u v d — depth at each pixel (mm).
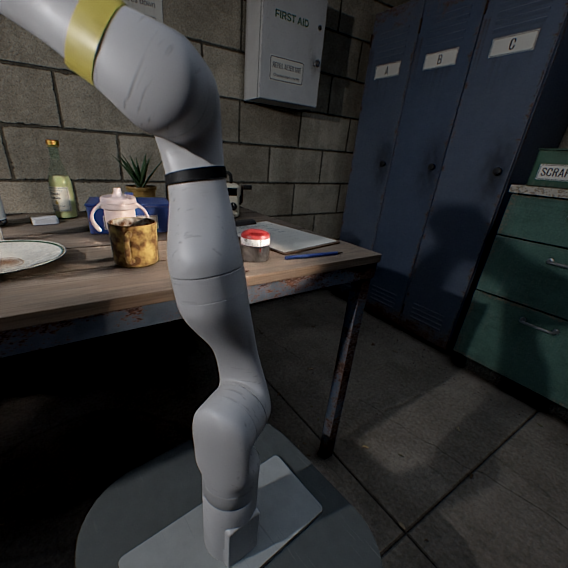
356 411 1270
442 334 1677
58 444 1051
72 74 1195
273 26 1373
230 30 1423
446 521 896
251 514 500
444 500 953
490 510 933
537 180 1194
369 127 1835
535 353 1278
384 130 1757
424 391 1407
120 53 264
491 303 1383
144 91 272
